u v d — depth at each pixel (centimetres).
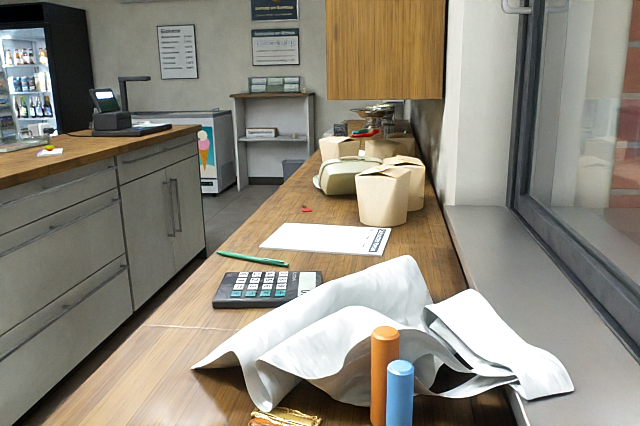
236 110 539.6
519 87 83.6
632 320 43.8
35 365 180.1
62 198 194.3
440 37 110.0
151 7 556.2
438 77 112.2
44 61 525.8
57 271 192.0
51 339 188.9
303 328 48.9
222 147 539.3
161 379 49.6
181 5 551.1
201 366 49.1
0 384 163.3
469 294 50.0
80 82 560.6
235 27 549.1
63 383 207.3
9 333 167.3
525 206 80.5
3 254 158.7
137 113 579.2
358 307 51.8
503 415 43.3
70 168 194.1
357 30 112.1
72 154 205.6
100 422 43.3
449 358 42.3
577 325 48.1
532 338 46.0
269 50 548.3
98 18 567.7
